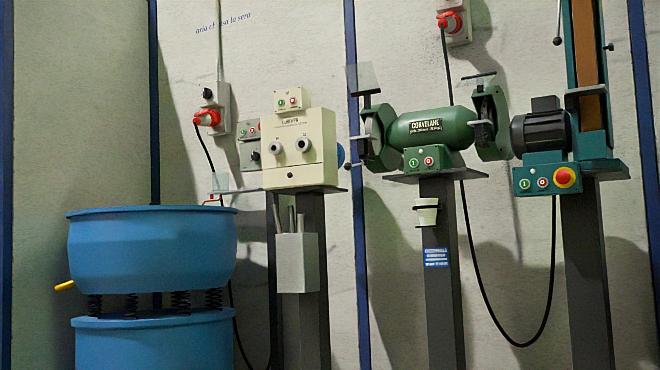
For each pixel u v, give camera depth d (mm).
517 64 2450
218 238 2473
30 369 2580
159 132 3237
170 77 3228
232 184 3012
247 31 3032
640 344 2199
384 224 2652
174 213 2376
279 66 2938
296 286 2291
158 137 3239
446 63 2395
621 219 2251
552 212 2215
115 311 2969
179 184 3156
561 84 2372
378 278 2647
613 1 2312
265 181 2428
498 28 2492
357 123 2737
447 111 2124
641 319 2203
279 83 2932
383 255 2644
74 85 2879
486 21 2516
